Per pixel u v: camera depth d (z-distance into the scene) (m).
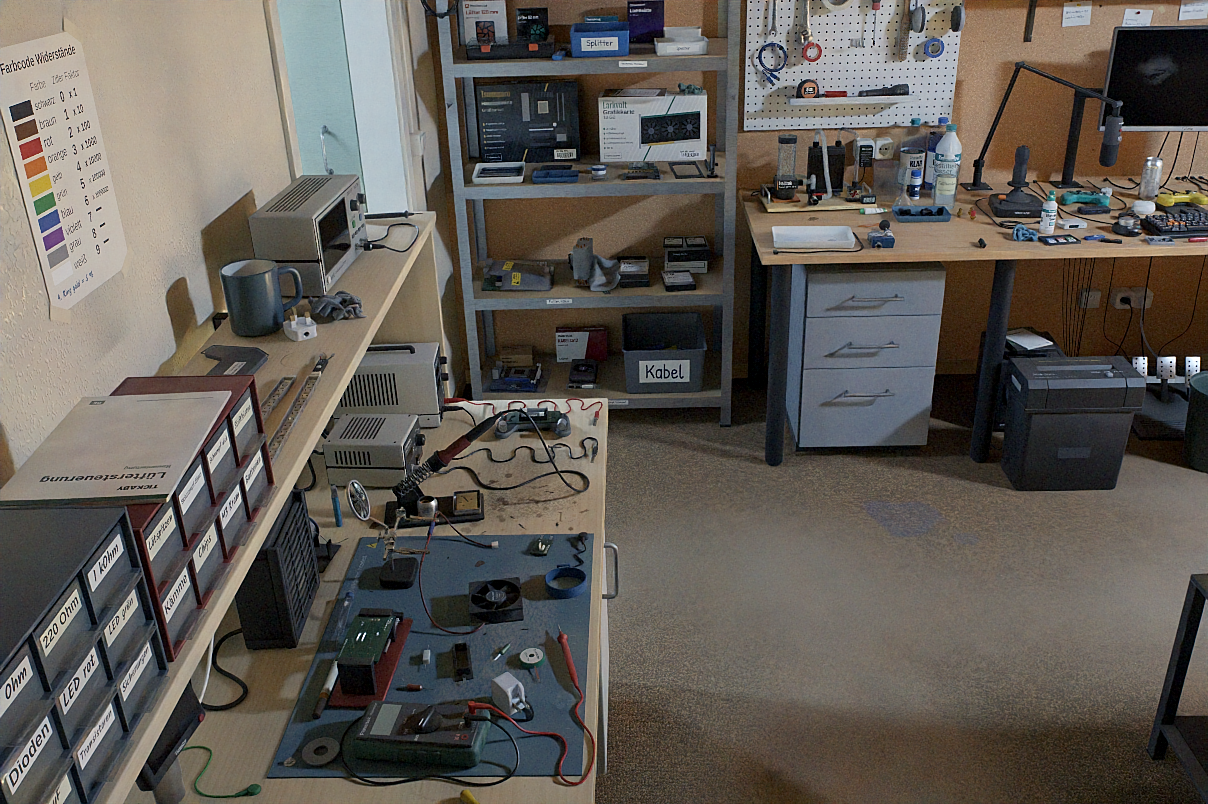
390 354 2.201
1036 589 2.927
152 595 0.905
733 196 3.456
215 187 1.751
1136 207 3.448
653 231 3.947
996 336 3.340
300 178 1.882
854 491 3.409
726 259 3.549
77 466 0.966
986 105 3.727
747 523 3.263
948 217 3.426
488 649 1.588
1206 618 2.796
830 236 3.339
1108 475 3.342
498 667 1.551
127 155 1.448
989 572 3.003
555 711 1.467
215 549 1.063
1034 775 2.338
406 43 3.268
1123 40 3.381
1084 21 3.598
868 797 2.297
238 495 1.106
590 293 3.644
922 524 3.229
